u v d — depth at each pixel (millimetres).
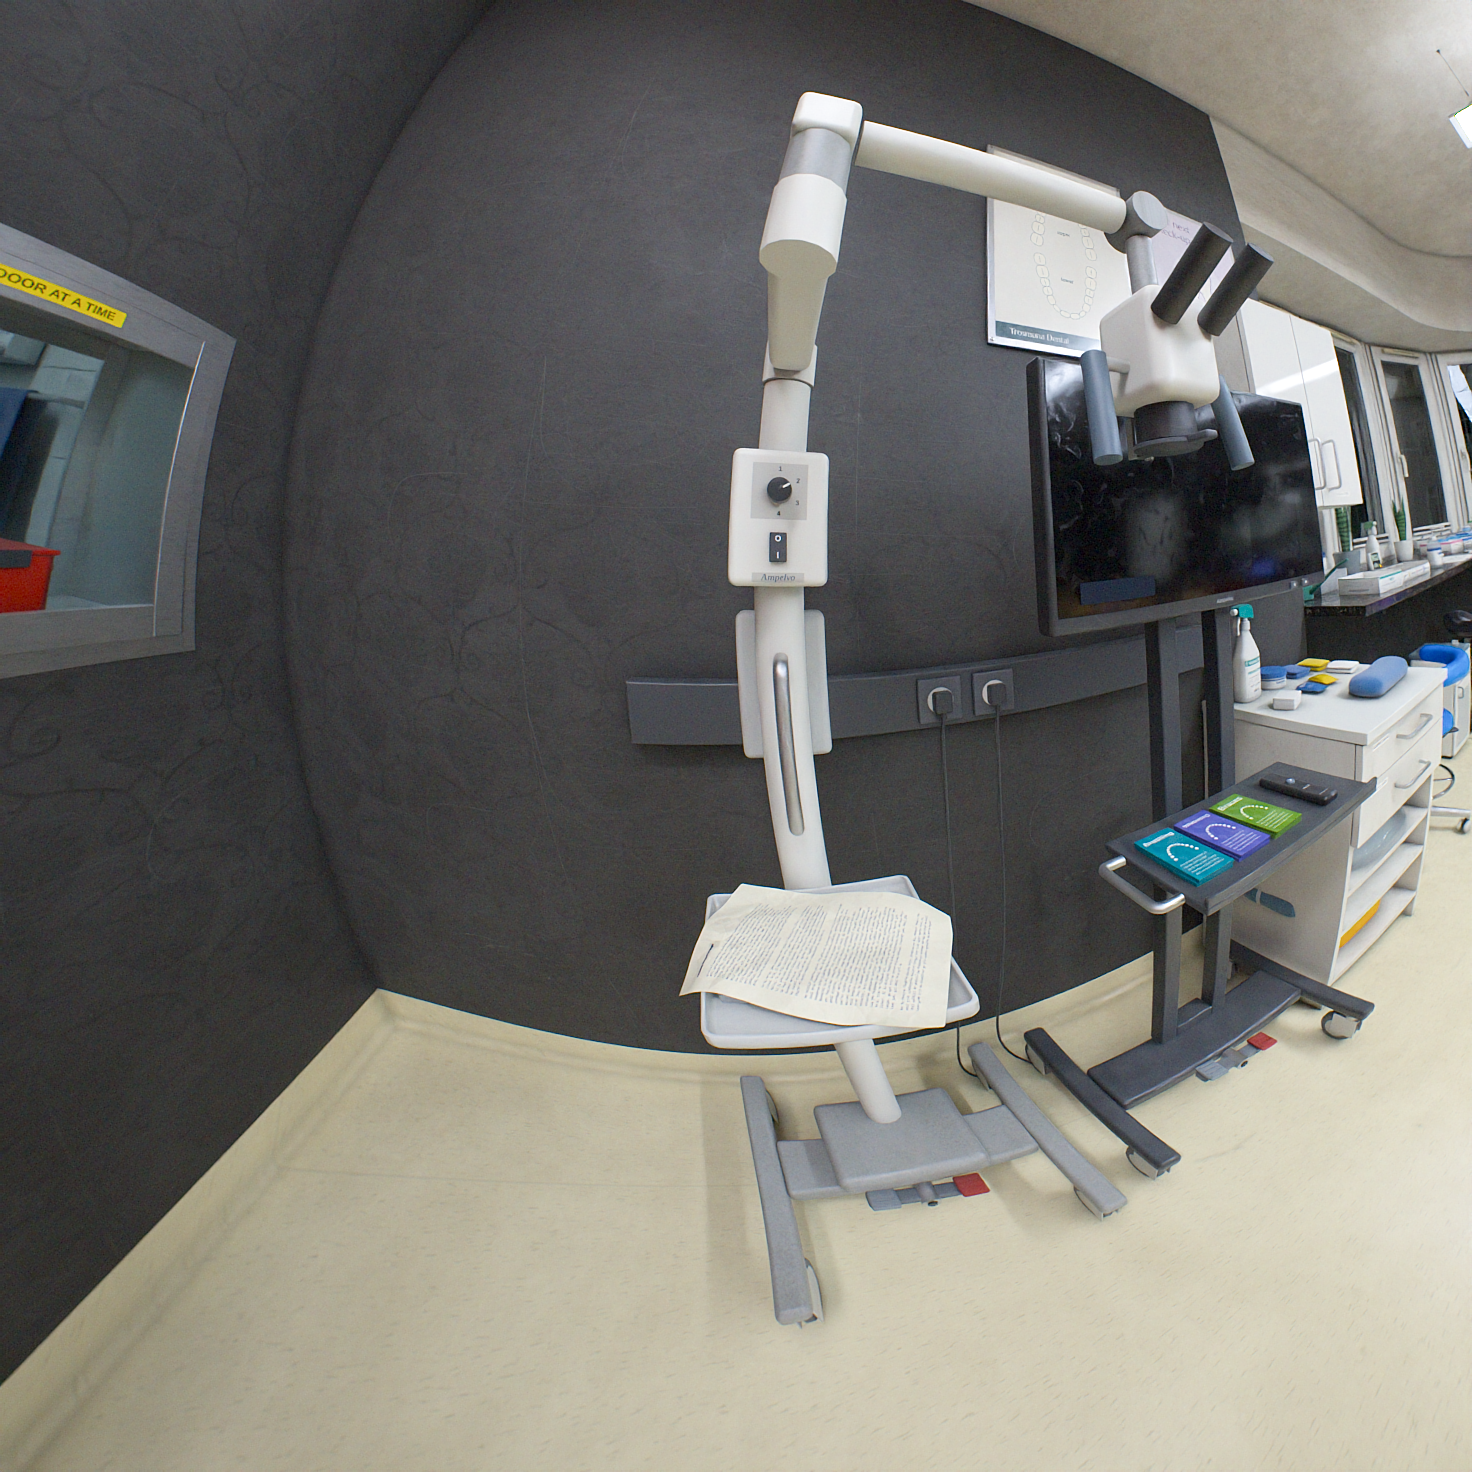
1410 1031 424
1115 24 1554
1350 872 744
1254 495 867
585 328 717
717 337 850
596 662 612
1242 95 1875
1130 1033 690
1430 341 3078
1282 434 955
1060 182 497
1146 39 1619
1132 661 1082
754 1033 192
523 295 652
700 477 785
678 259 834
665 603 703
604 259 753
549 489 634
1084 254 1349
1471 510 2957
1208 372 485
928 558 963
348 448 365
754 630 563
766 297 915
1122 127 1632
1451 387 3177
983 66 1376
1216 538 795
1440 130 1894
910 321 1063
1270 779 746
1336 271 2228
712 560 763
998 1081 470
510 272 639
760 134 971
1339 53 1582
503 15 591
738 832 646
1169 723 749
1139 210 536
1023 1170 256
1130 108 1696
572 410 682
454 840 303
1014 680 940
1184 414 480
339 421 351
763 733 497
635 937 452
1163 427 476
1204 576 763
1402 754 874
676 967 464
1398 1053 372
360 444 389
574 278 715
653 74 850
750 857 639
